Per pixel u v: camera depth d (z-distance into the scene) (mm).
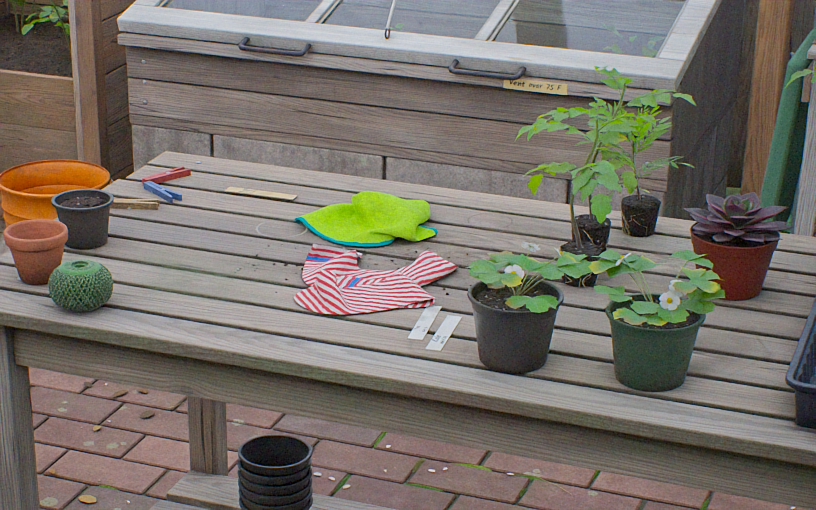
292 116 3931
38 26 4876
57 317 2136
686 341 1931
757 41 3762
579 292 2211
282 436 2612
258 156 4000
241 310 2157
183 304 2173
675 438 1887
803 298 2197
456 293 2207
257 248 2342
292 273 2264
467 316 2143
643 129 2326
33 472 2301
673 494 3280
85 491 3285
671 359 1935
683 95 2223
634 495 3280
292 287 2234
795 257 2320
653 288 2224
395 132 3855
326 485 3306
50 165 4262
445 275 2247
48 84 4340
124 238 2383
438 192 2541
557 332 2102
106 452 3422
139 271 2269
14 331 2193
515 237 2381
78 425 3524
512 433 1991
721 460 1910
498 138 3772
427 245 2354
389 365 2018
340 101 3885
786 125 3422
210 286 2225
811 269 2282
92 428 3512
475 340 2088
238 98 3962
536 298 1943
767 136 3835
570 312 2155
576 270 1950
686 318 1950
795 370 1879
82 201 2344
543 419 1970
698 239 2168
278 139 3966
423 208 2419
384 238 2347
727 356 2042
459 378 1987
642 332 1917
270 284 2232
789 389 1969
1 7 4994
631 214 2370
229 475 3339
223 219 2439
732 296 2184
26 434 2269
